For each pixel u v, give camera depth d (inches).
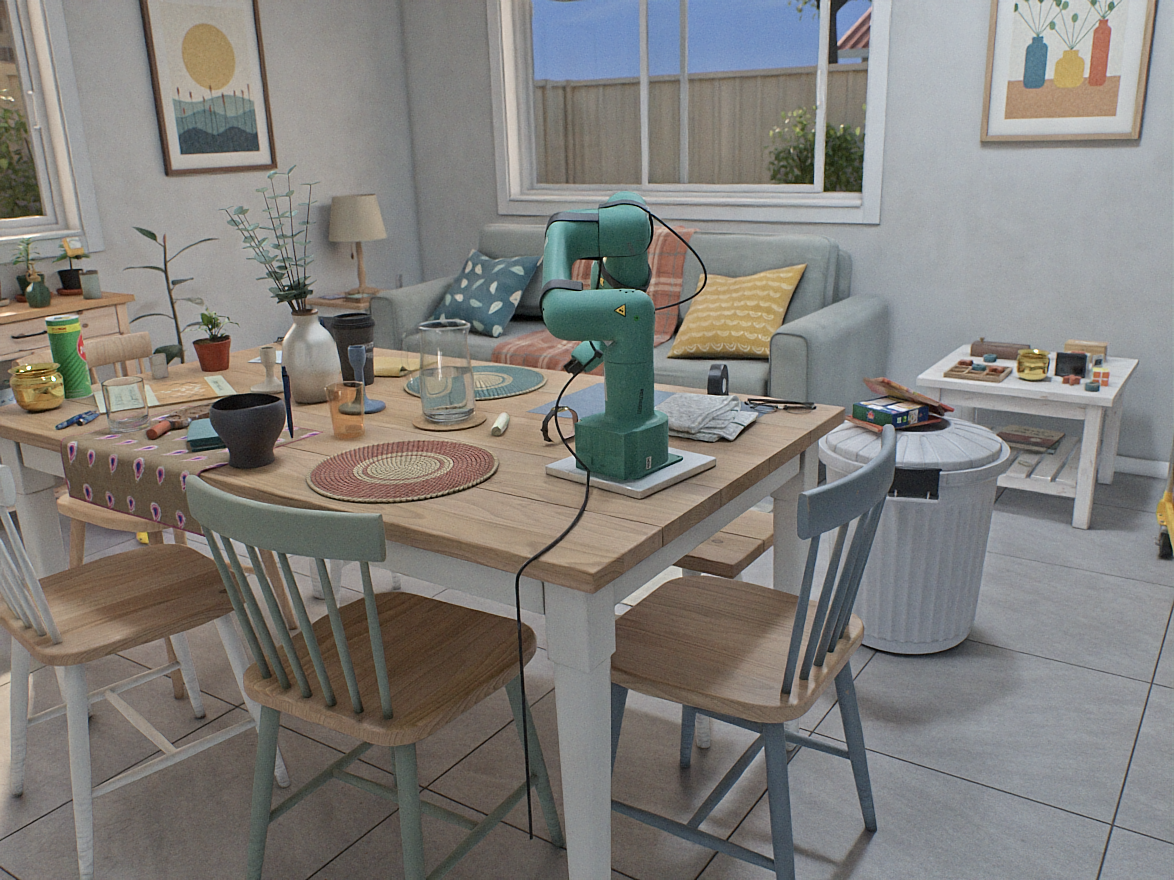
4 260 145.54
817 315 144.63
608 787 59.54
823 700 93.74
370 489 63.63
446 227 209.76
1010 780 81.69
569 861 60.80
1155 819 76.69
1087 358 134.09
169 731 92.18
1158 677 95.74
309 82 185.77
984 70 146.11
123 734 91.95
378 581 121.54
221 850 76.60
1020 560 121.61
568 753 58.10
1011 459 138.51
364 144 198.75
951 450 94.46
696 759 85.68
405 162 208.53
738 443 71.08
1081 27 137.67
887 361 165.48
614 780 83.28
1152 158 137.55
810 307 155.06
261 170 179.91
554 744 88.39
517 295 177.55
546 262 64.86
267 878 73.56
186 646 90.38
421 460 68.87
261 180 180.21
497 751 87.66
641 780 83.17
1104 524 131.34
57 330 87.18
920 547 95.92
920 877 71.62
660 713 92.52
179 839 77.95
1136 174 139.09
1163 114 135.53
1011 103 144.88
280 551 56.32
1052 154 144.14
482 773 84.74
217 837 78.03
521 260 179.51
